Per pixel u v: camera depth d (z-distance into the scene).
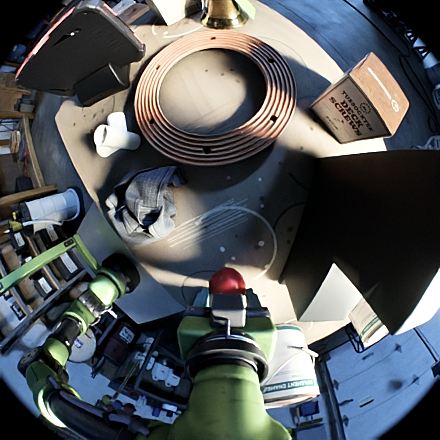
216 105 0.195
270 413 1.049
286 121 0.175
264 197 0.231
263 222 0.243
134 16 0.288
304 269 0.186
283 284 0.255
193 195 0.242
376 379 0.576
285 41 0.137
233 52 0.159
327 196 0.163
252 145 0.192
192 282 0.297
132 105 0.202
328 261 0.138
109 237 0.493
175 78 0.183
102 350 0.875
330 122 0.166
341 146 0.188
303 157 0.205
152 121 0.201
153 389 1.121
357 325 0.211
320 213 0.175
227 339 0.095
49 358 0.076
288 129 0.194
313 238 0.182
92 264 0.437
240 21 0.124
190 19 0.130
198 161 0.206
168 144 0.202
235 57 0.162
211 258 0.274
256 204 0.236
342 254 0.118
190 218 0.255
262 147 0.191
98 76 0.140
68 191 1.044
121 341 1.084
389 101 0.070
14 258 0.658
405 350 0.543
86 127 0.218
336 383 0.943
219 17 0.114
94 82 0.147
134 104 0.201
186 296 0.312
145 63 0.172
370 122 0.100
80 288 1.303
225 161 0.203
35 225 0.643
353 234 0.107
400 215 0.058
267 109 0.172
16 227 0.446
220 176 0.229
